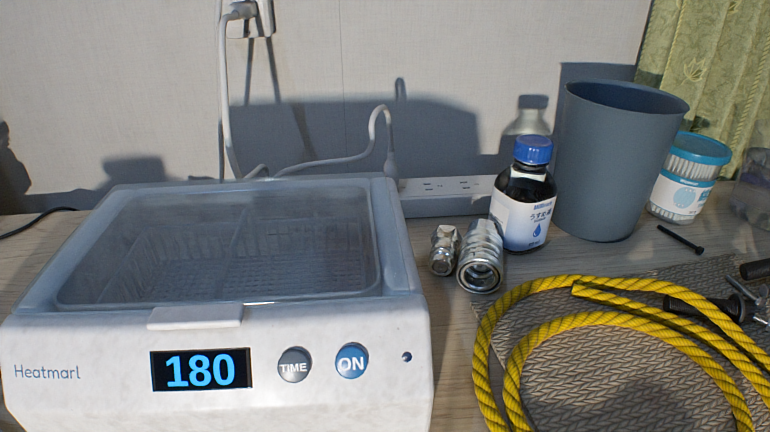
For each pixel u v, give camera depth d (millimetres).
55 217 446
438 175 574
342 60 478
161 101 481
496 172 580
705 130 519
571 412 247
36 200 531
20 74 439
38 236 414
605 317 302
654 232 423
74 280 181
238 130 511
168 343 167
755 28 425
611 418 242
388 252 212
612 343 293
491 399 250
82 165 512
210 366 167
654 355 282
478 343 287
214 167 535
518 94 521
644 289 322
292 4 440
